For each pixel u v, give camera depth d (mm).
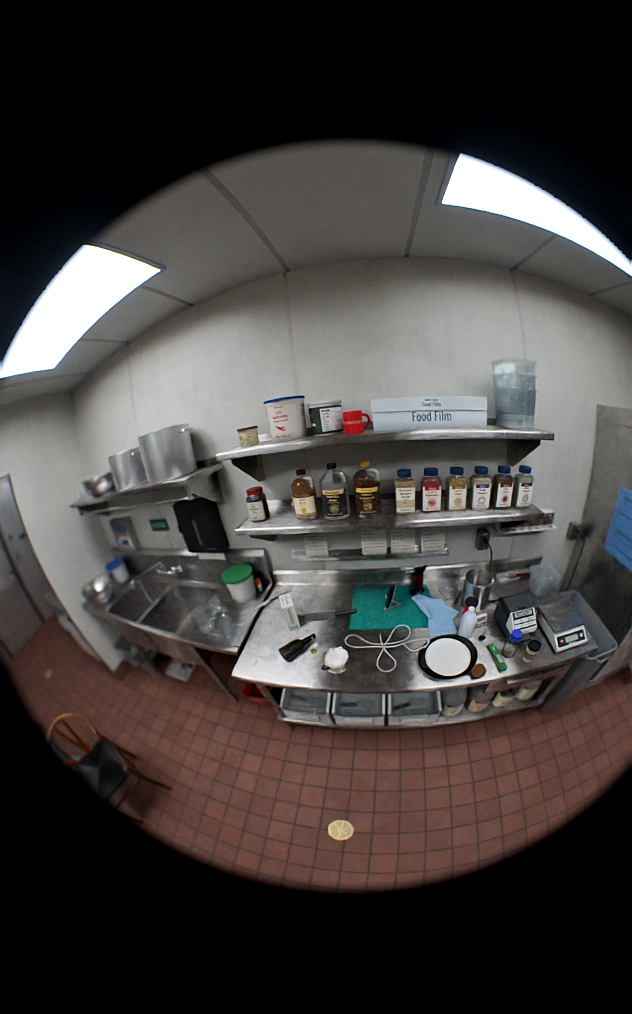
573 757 689
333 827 699
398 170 243
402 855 473
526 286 769
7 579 1309
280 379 1150
